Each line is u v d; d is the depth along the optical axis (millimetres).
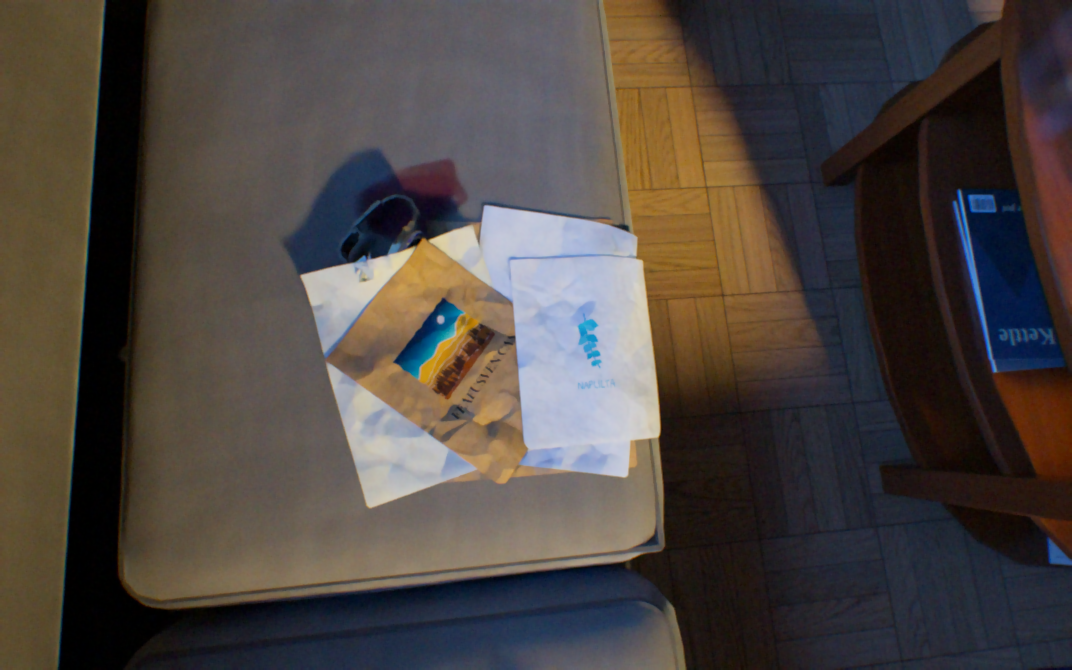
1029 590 993
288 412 534
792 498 989
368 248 578
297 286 561
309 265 567
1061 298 599
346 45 613
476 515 535
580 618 539
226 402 533
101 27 635
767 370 1031
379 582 539
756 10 1184
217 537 512
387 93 607
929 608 972
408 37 624
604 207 612
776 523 978
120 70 776
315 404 538
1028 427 781
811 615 953
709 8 1175
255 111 591
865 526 991
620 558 567
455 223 583
